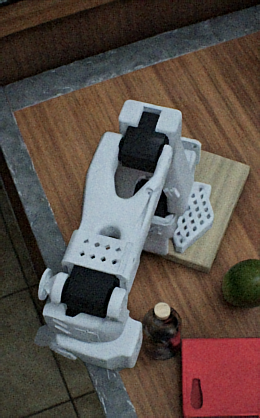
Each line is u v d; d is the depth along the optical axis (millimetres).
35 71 969
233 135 907
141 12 952
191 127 916
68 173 889
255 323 784
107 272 526
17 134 920
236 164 865
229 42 985
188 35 993
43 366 1669
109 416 739
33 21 870
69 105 940
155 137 591
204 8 992
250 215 850
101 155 585
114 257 530
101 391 753
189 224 810
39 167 895
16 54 928
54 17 878
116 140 592
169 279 814
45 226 853
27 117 933
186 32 996
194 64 967
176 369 763
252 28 996
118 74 962
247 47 980
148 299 803
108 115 930
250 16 1008
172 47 983
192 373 740
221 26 1000
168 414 739
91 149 905
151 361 768
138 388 754
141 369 764
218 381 735
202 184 835
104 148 588
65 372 1660
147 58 974
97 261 529
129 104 602
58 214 861
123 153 588
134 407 744
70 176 886
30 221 857
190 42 986
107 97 944
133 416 738
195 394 741
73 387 1642
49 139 915
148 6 947
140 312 796
